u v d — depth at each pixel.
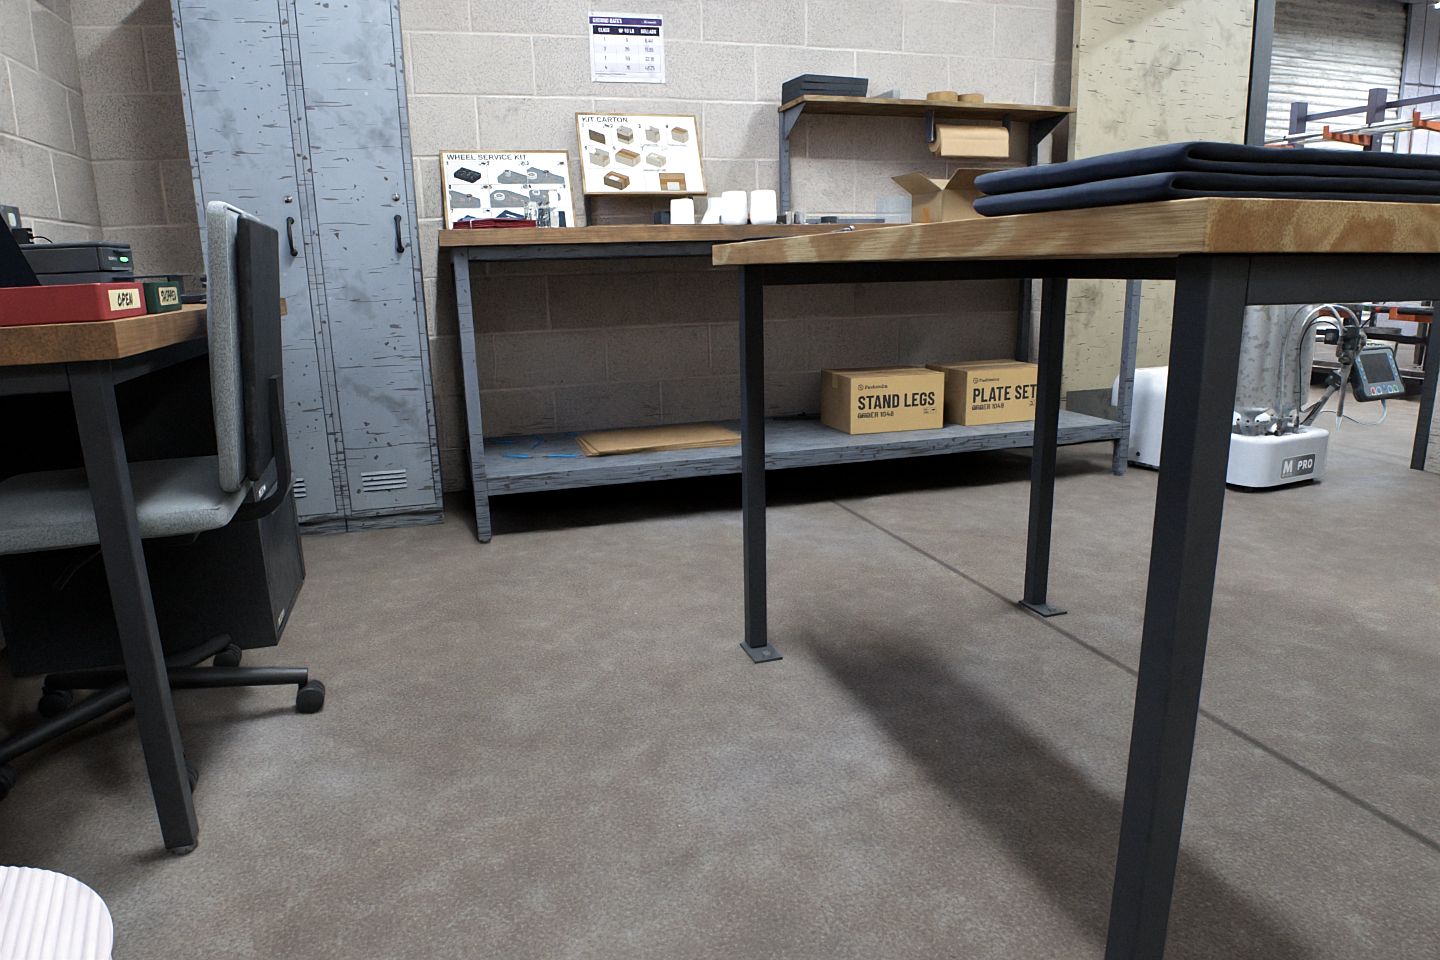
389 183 2.607
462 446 3.286
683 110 3.242
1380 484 3.078
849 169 3.475
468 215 3.009
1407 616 1.937
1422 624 1.891
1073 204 0.747
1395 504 2.823
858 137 3.457
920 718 1.574
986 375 3.221
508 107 3.069
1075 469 3.415
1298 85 7.712
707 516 2.896
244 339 1.314
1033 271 1.865
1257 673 1.697
